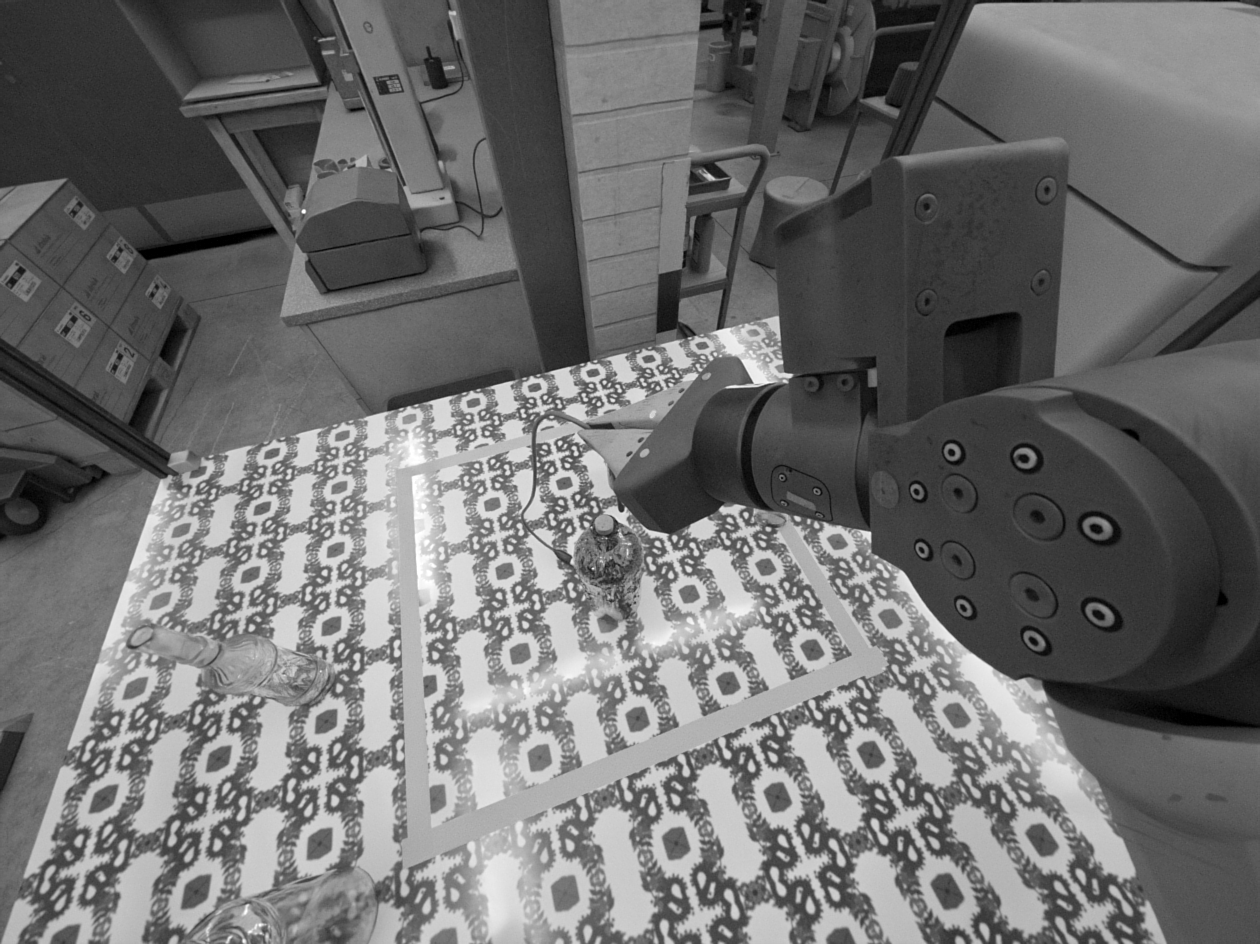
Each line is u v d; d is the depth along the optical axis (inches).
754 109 139.07
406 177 47.18
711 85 185.70
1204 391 2.67
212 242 121.35
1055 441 2.76
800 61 142.63
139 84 96.73
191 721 20.73
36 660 56.65
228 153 91.93
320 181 40.48
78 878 17.50
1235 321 25.43
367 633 22.94
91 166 103.94
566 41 22.62
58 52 89.85
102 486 72.91
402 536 26.22
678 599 23.57
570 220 32.40
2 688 54.74
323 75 91.80
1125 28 30.05
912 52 144.48
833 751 19.39
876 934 16.05
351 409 81.86
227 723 20.64
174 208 114.73
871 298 4.69
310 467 29.48
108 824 18.50
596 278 33.79
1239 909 2.63
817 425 6.06
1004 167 4.11
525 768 19.33
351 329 43.07
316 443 30.71
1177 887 2.93
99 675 22.03
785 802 18.39
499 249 45.70
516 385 33.60
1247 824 2.49
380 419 31.89
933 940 15.91
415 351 47.21
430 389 49.20
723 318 73.42
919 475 3.93
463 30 24.22
